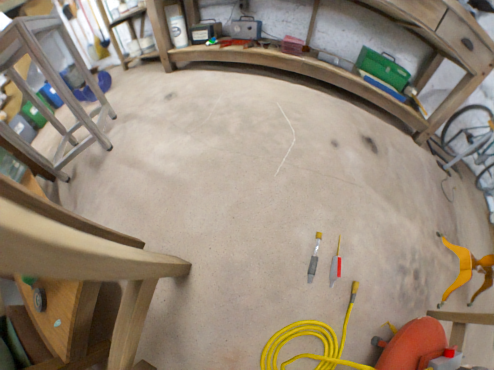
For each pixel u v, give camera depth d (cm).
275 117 72.3
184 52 82.8
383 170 62.6
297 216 51.7
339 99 86.9
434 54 38.3
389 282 41.2
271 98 80.0
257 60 81.1
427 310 33.2
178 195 53.5
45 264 5.4
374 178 60.1
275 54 73.5
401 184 59.9
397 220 51.7
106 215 48.8
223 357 32.5
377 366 20.9
